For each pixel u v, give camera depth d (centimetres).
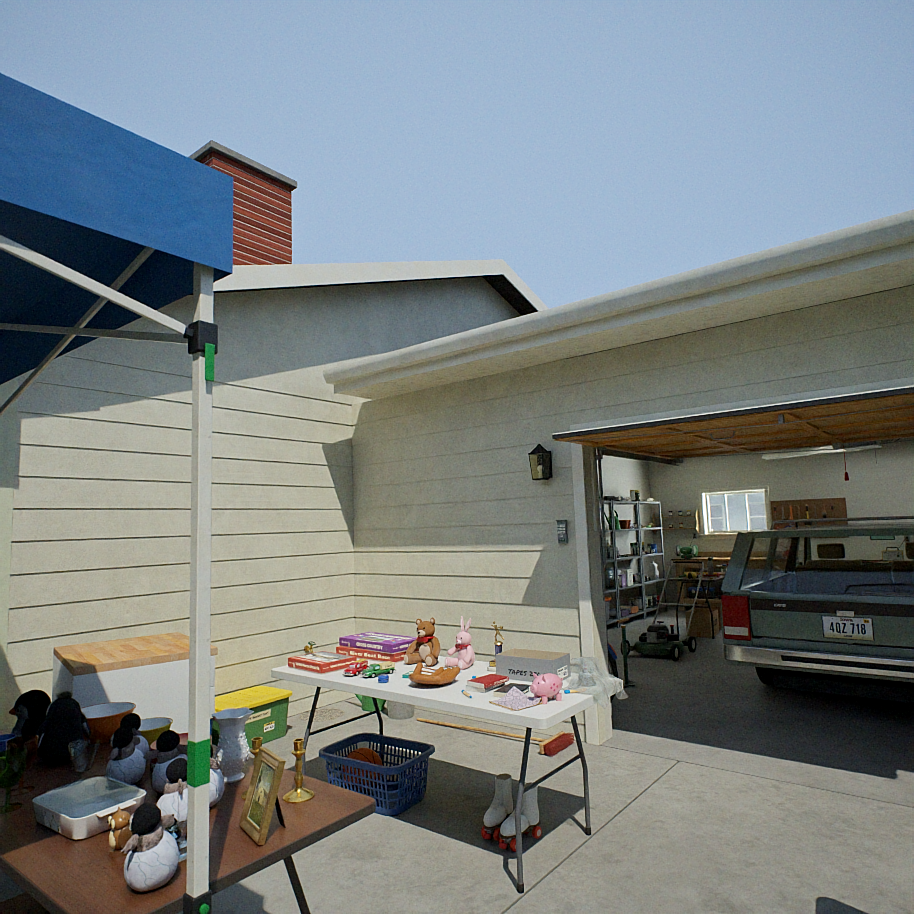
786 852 288.9
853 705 506.9
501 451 503.9
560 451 470.8
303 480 563.4
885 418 391.0
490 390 513.9
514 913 250.5
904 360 344.0
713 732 454.3
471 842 308.0
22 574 391.7
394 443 577.3
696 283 358.3
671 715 497.2
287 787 194.9
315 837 165.7
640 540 1005.1
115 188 126.2
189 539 477.0
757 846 295.0
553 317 413.7
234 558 503.9
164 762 193.1
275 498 539.1
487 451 512.4
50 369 414.0
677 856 288.7
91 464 428.1
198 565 135.5
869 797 341.9
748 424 394.7
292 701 534.2
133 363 455.9
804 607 472.3
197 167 140.7
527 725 259.0
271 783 164.1
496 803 316.5
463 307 773.3
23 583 391.5
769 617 487.7
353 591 596.5
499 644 342.2
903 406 346.1
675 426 379.7
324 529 576.5
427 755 355.7
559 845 302.2
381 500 582.5
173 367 479.0
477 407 521.3
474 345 455.9
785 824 315.1
